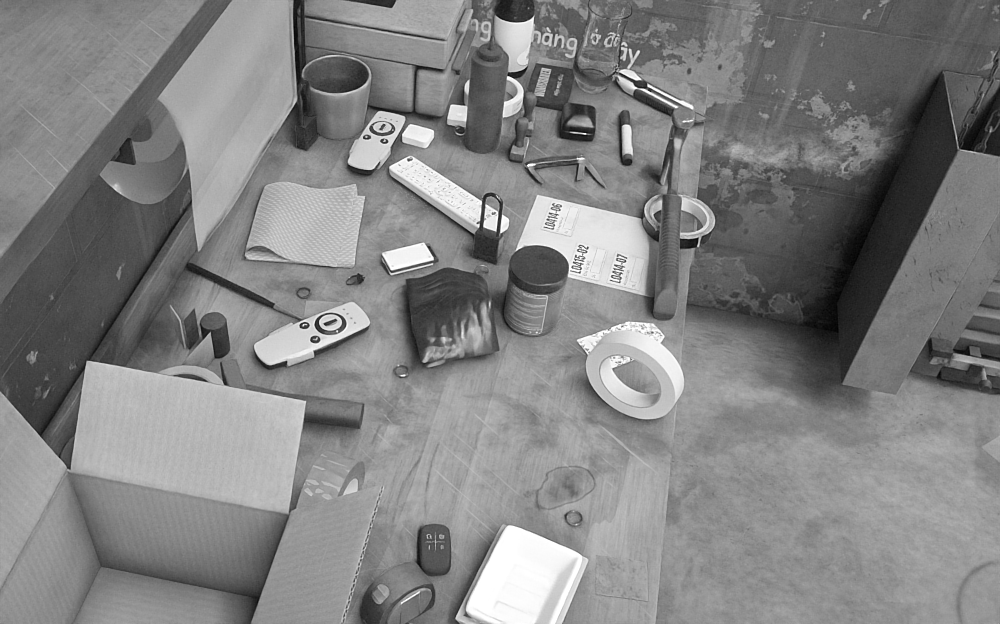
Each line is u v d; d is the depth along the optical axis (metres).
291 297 1.386
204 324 1.264
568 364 1.330
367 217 1.508
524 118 1.589
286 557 0.900
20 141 0.619
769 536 2.137
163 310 1.356
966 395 2.440
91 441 0.964
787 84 2.129
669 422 1.272
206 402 0.951
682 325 1.390
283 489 0.948
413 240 1.479
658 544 1.150
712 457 2.271
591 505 1.181
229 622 1.053
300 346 1.298
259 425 0.946
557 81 1.758
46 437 1.131
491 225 1.477
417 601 1.036
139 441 0.959
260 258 1.430
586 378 1.315
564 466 1.217
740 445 2.299
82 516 1.019
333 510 0.906
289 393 1.220
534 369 1.321
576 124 1.646
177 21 0.722
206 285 1.393
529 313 1.328
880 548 2.132
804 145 2.218
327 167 1.584
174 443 0.956
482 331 1.311
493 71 1.523
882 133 2.159
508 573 1.089
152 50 0.695
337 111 1.579
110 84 0.665
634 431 1.260
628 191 1.584
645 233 1.517
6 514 0.892
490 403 1.278
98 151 0.632
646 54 2.152
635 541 1.151
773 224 2.378
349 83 1.648
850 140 2.186
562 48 2.185
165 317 1.348
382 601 1.016
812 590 2.055
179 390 0.953
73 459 0.967
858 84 2.095
